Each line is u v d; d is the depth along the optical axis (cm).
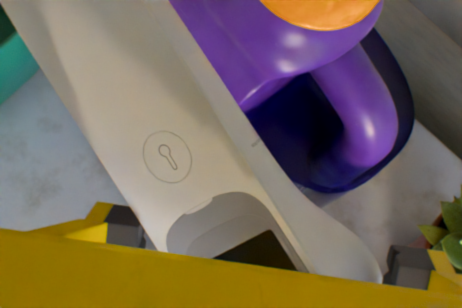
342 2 27.0
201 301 14.8
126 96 19.5
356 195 54.6
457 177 56.8
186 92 18.7
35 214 49.1
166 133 19.3
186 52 18.8
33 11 19.9
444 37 57.2
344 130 34.2
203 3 31.4
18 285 14.5
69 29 19.6
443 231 45.8
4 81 46.4
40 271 15.1
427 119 66.1
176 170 19.6
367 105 32.1
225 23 30.7
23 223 48.8
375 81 32.2
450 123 64.3
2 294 14.1
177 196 19.7
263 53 30.3
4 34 51.6
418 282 20.0
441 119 64.7
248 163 18.7
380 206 54.8
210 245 19.9
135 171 20.1
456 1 52.7
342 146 34.7
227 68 32.1
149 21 18.6
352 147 33.9
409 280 20.1
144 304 14.4
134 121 19.6
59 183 50.0
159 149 19.6
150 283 15.2
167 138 19.4
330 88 32.3
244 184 18.8
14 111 50.6
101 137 20.2
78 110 20.2
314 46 30.2
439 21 55.3
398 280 20.1
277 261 19.3
